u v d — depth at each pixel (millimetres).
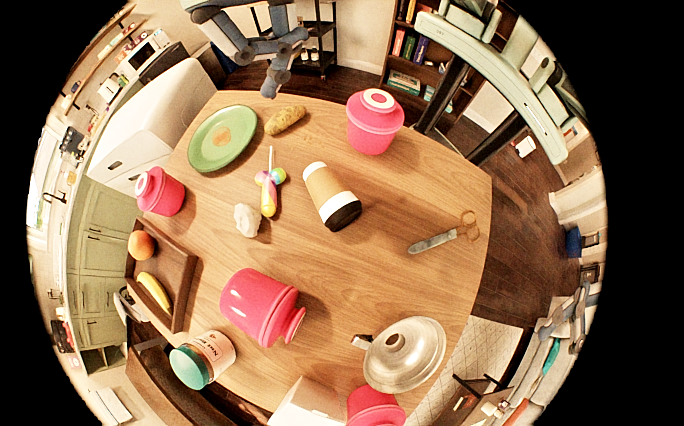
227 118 373
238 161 348
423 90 1190
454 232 280
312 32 828
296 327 208
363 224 304
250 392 251
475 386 595
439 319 258
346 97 1280
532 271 833
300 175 329
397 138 333
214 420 675
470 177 305
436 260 280
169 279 305
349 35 1005
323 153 335
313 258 299
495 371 683
